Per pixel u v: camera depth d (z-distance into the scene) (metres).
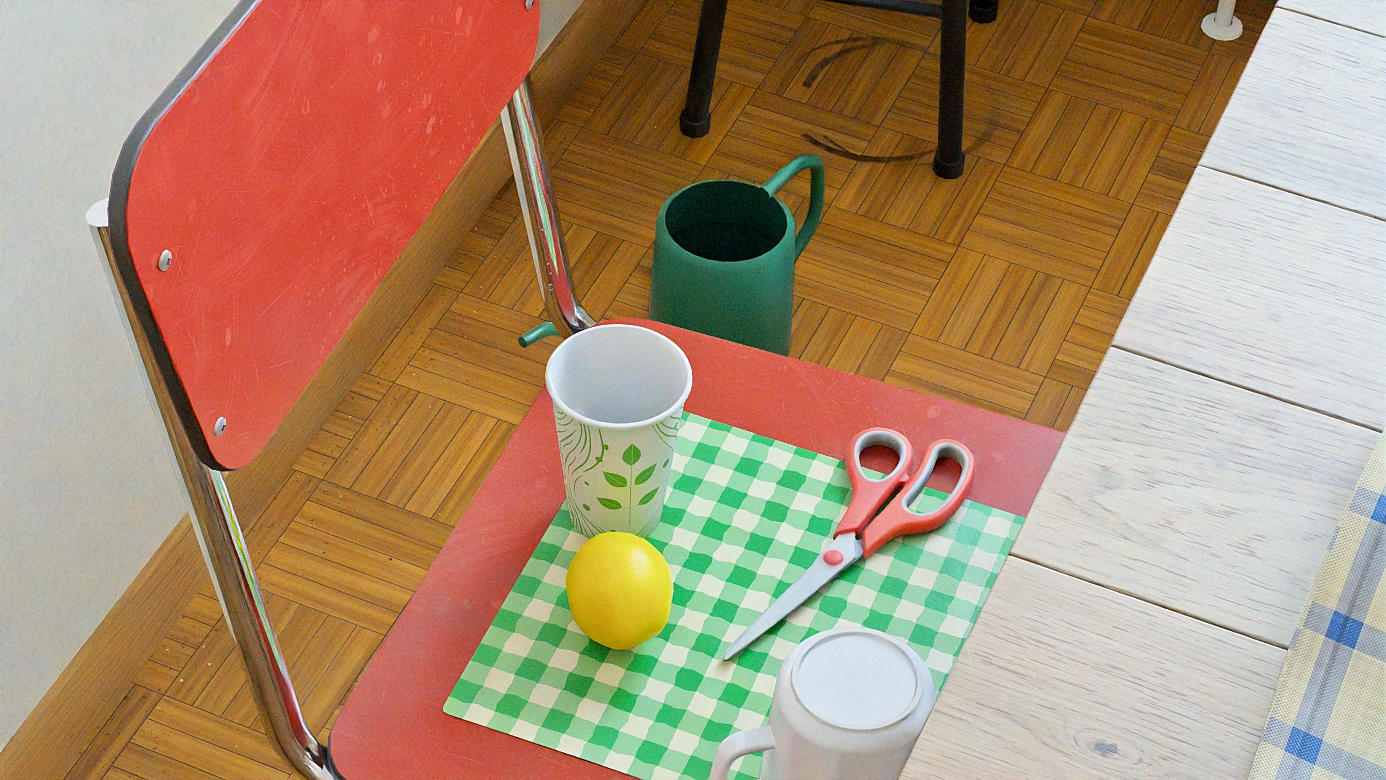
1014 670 1.179
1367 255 1.366
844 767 1.417
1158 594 1.210
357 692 1.540
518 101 1.638
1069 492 1.250
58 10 1.735
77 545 1.986
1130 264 2.471
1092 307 2.432
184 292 1.311
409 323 2.390
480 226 2.477
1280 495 1.253
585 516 1.607
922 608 1.595
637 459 1.560
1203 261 1.359
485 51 1.556
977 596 1.602
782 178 2.315
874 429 1.676
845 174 2.542
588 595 1.531
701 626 1.580
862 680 1.433
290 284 1.400
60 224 1.821
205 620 2.156
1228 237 1.372
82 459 1.952
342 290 1.449
